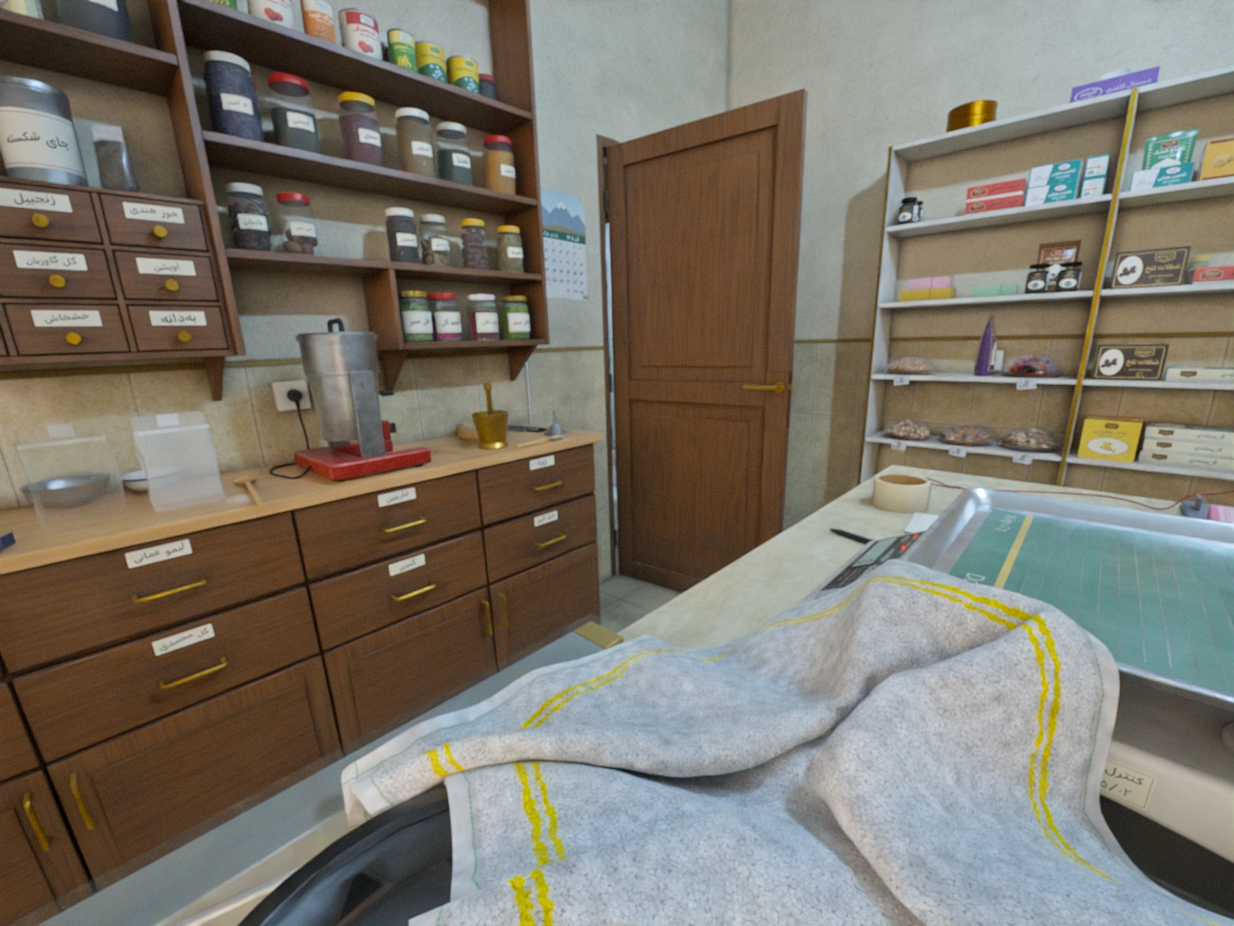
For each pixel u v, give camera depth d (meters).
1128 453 1.887
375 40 1.395
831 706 0.298
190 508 1.120
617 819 0.235
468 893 0.192
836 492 2.893
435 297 1.686
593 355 2.416
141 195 1.104
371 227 1.627
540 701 0.355
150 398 1.310
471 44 1.761
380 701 1.435
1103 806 0.280
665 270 2.233
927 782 0.235
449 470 1.465
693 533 2.461
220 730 1.159
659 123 2.485
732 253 2.045
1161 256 1.743
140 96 1.206
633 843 0.203
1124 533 0.464
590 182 2.237
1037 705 0.253
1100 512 0.496
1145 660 0.286
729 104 2.838
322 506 1.247
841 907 0.193
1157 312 1.901
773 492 2.167
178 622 1.091
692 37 2.556
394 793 0.255
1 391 1.124
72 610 0.952
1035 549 0.437
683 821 0.220
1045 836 0.239
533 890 0.179
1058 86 1.950
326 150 1.503
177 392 1.347
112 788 1.032
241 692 1.182
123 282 1.104
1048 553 0.428
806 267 2.745
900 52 2.265
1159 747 0.266
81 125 1.145
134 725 1.046
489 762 0.270
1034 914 0.176
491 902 0.174
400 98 1.569
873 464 2.662
